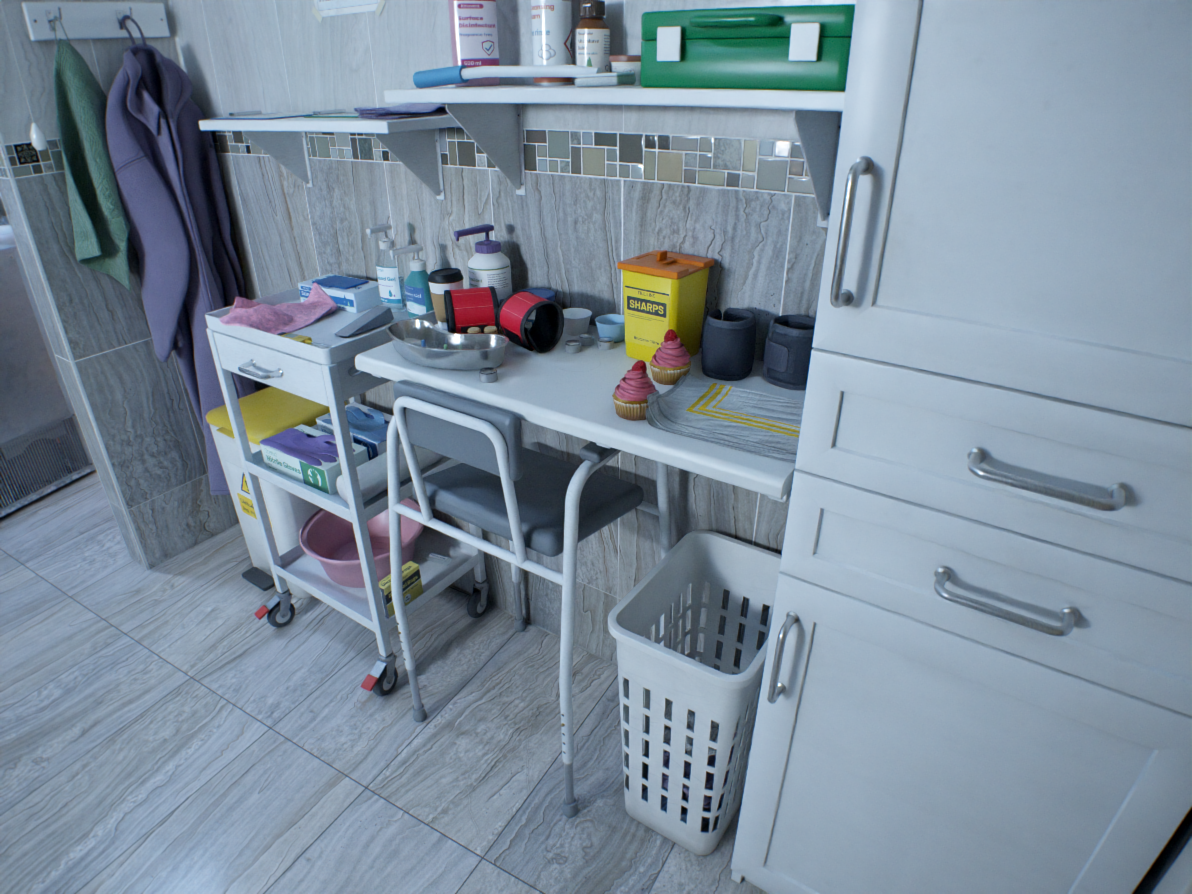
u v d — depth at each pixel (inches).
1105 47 20.72
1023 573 28.89
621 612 46.44
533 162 51.13
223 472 81.00
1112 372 23.98
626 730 51.91
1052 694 29.89
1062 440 25.80
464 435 43.60
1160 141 20.88
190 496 84.32
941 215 25.42
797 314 44.54
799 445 32.26
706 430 37.96
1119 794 30.09
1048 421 25.83
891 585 32.39
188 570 82.19
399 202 60.49
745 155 42.35
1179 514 24.65
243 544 86.78
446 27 50.61
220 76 67.59
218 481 81.26
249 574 78.04
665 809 53.43
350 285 62.27
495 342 47.58
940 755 34.84
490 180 54.03
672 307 44.11
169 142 66.02
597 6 41.45
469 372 45.98
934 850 37.49
